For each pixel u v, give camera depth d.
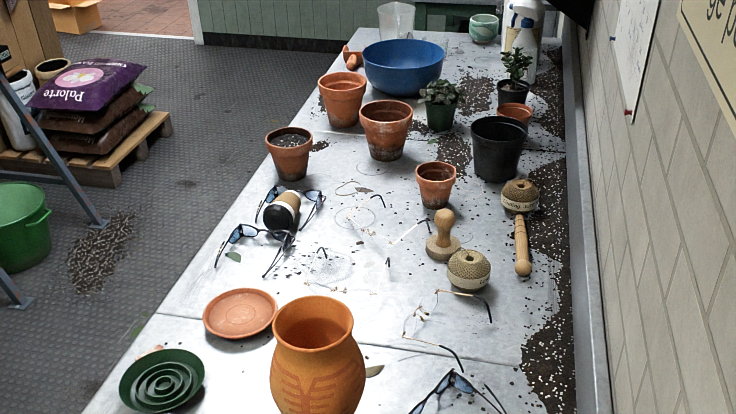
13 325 2.510
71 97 3.171
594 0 1.615
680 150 0.653
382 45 2.048
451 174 1.469
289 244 1.345
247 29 4.856
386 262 1.251
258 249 1.365
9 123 3.283
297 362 0.870
